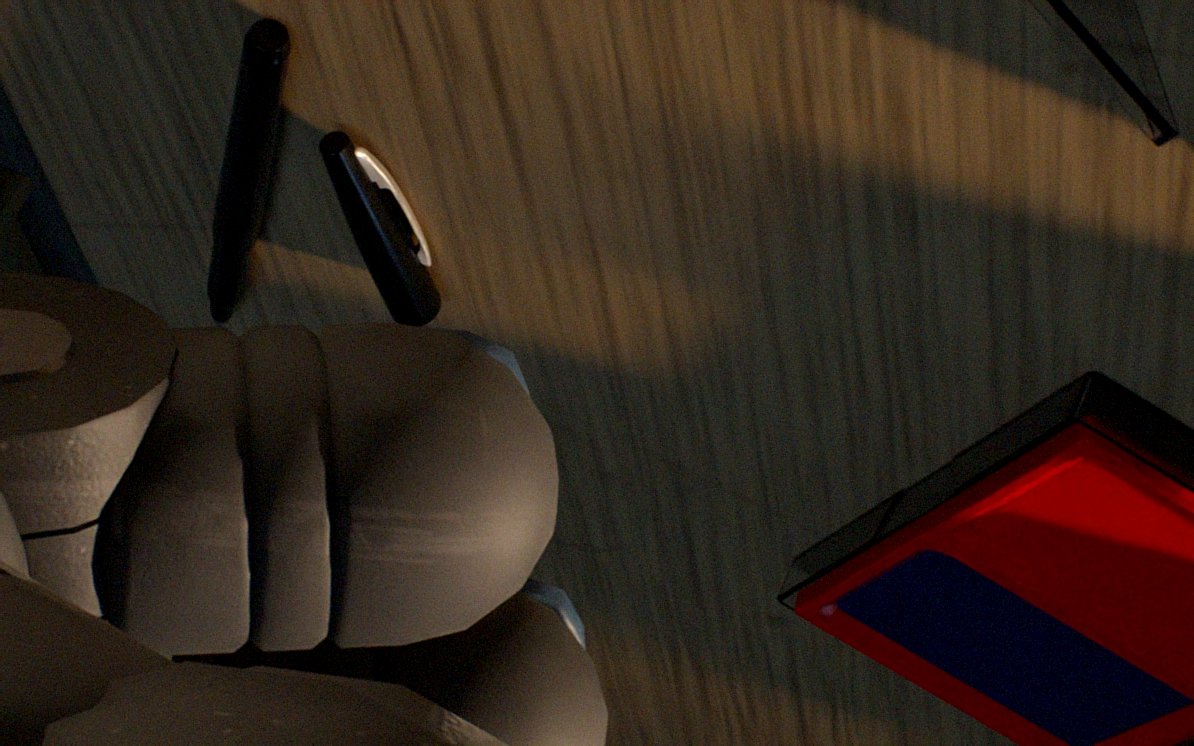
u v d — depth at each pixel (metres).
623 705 0.791
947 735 0.722
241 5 0.572
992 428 0.589
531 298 0.623
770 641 0.718
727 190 0.556
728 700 0.759
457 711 0.184
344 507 0.166
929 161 0.521
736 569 0.692
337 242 0.637
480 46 0.549
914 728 0.726
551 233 0.597
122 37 0.601
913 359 0.580
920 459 0.612
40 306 0.172
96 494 0.163
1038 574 0.611
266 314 0.681
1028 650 0.643
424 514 0.167
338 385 0.168
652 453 0.660
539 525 0.172
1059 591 0.612
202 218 0.654
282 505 0.165
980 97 0.499
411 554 0.167
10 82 0.638
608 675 0.778
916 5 0.485
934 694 0.673
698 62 0.525
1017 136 0.504
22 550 0.160
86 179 0.661
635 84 0.539
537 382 0.654
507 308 0.631
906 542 0.617
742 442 0.638
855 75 0.508
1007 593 0.625
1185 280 0.519
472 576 0.169
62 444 0.160
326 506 0.166
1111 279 0.528
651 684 0.771
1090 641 0.628
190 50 0.594
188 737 0.090
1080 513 0.584
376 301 0.653
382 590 0.168
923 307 0.562
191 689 0.094
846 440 0.618
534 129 0.566
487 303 0.633
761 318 0.591
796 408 0.616
